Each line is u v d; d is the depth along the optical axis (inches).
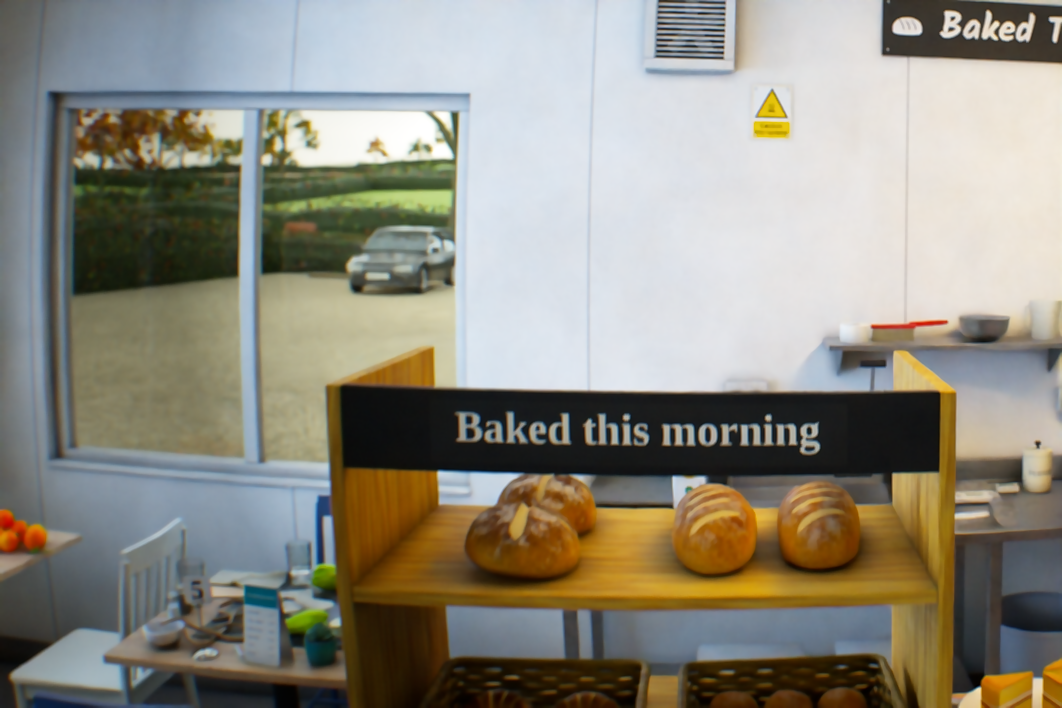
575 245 138.37
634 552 61.82
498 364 135.74
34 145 122.48
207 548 126.00
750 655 128.33
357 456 51.37
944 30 148.50
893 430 57.10
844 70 146.23
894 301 146.53
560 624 135.86
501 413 53.04
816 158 145.10
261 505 128.05
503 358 135.91
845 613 143.66
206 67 128.54
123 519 123.41
